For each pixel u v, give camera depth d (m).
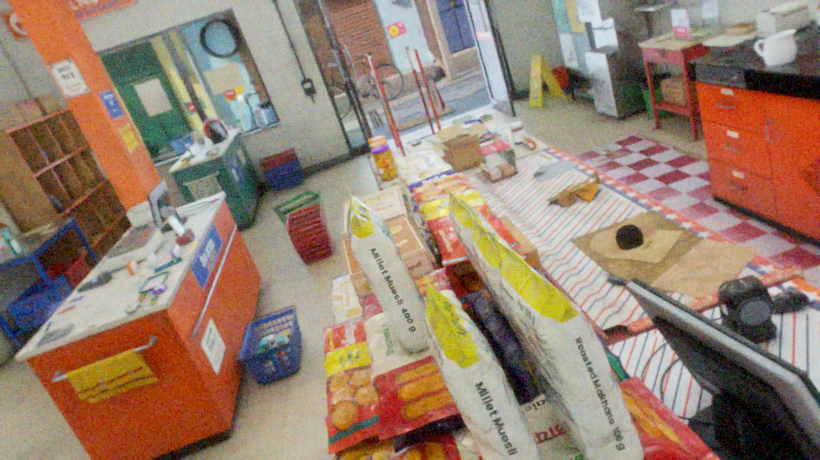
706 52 4.656
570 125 6.308
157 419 3.064
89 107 4.371
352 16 11.714
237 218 6.522
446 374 0.587
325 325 3.979
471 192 1.572
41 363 2.880
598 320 1.762
